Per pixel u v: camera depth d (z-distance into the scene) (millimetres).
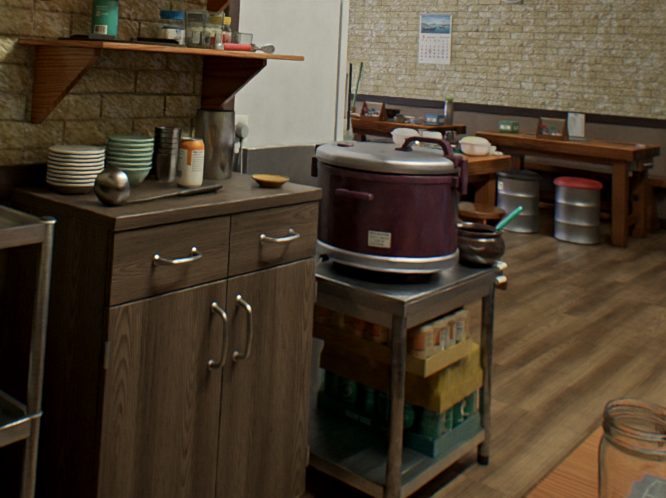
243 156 2361
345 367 2331
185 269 1673
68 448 1563
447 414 2196
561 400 2830
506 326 3636
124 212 1577
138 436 1571
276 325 1900
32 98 1853
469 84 7622
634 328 3715
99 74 2006
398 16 8244
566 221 5633
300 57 2101
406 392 2193
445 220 2142
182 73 2228
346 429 2263
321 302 2143
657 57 6504
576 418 2686
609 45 6771
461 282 2178
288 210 1938
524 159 7023
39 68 1844
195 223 1696
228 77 2211
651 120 6472
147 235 1593
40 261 1337
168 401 1633
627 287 4457
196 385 1694
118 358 1535
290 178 2504
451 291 2134
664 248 5588
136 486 1566
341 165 2171
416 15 8094
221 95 2223
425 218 2105
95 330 1540
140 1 2111
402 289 2048
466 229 2462
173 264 1593
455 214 2190
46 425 1620
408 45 8126
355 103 8506
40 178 1848
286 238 1863
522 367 3132
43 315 1332
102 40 1697
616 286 4465
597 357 3294
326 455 2105
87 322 1560
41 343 1329
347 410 2323
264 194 1891
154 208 1637
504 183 5954
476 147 4378
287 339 1931
